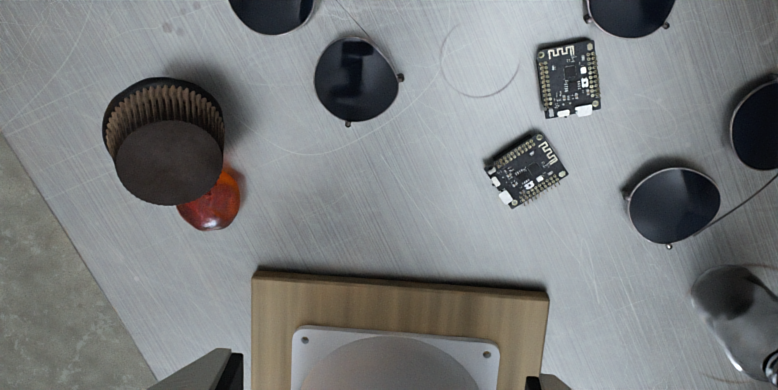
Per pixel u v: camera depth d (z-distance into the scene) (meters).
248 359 0.512
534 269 0.478
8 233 1.493
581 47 0.422
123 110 0.404
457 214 0.469
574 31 0.429
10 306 1.546
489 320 0.477
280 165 0.465
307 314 0.483
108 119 0.414
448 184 0.463
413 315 0.479
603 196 0.460
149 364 0.517
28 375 1.597
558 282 0.480
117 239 0.488
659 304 0.481
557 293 0.483
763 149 0.432
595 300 0.483
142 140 0.393
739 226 0.461
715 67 0.432
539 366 0.485
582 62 0.425
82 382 1.596
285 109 0.453
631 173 0.454
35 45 0.450
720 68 0.432
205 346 0.510
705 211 0.447
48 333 1.562
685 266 0.472
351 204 0.471
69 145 0.469
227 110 0.456
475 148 0.455
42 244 1.497
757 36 0.425
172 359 0.515
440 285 0.479
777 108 0.426
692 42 0.428
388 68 0.432
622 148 0.449
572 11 0.426
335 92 0.436
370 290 0.475
